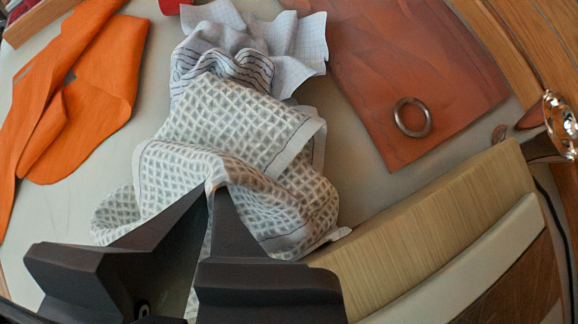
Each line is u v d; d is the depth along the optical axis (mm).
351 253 136
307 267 52
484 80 241
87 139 201
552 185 227
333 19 241
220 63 175
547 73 216
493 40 250
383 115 219
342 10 245
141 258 65
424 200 148
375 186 211
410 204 155
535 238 135
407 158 211
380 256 137
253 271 50
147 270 68
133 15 239
